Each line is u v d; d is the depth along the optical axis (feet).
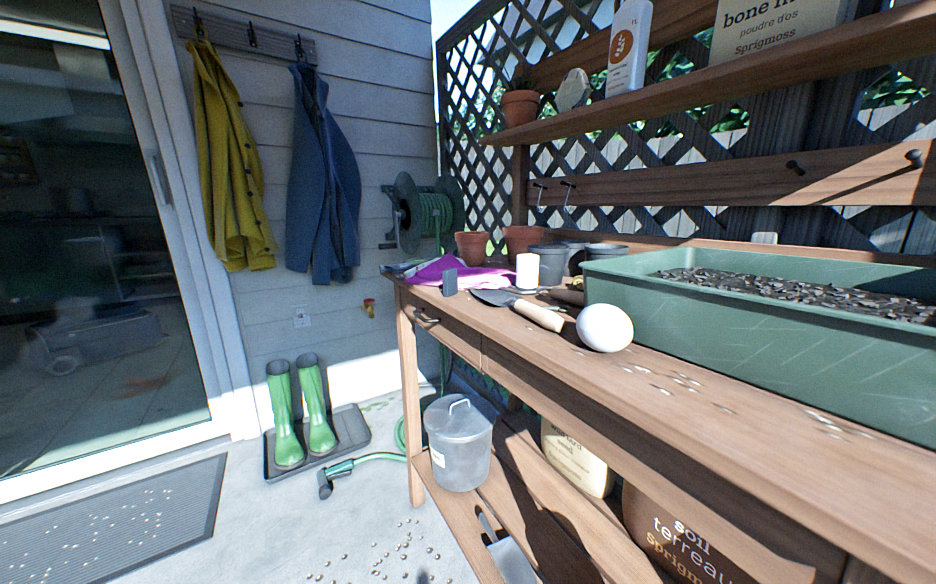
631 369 1.302
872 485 0.792
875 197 1.720
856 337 0.948
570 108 2.810
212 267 4.506
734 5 1.777
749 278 1.955
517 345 1.567
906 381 0.895
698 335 1.289
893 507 0.739
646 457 1.208
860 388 0.967
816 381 1.040
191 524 3.868
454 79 5.102
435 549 3.538
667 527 2.552
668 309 1.361
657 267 2.110
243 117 4.367
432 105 5.624
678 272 2.063
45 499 4.277
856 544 0.701
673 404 1.083
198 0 3.959
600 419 1.359
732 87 1.936
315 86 4.309
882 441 0.932
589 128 2.921
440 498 3.275
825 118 1.925
